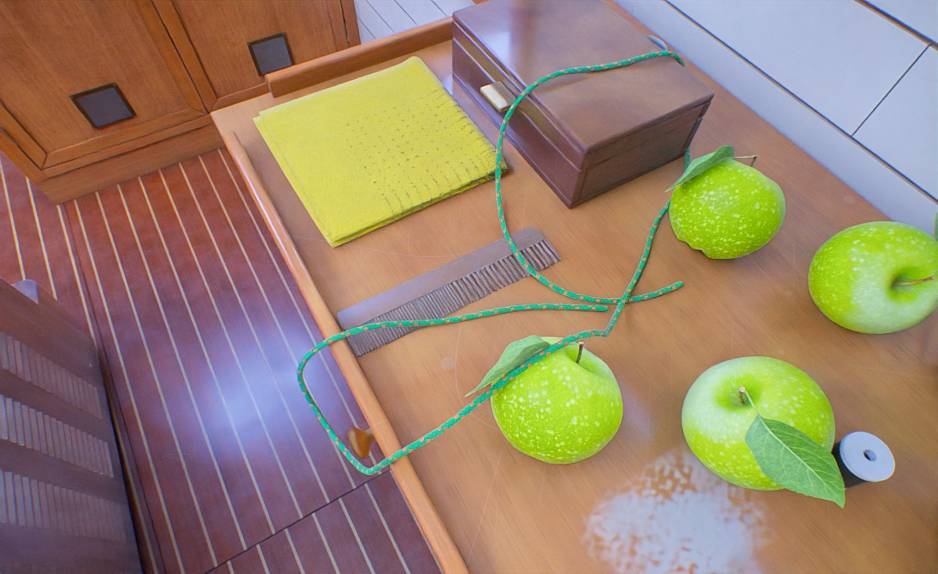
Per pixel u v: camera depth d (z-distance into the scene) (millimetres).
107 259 1317
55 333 1026
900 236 338
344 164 448
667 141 437
